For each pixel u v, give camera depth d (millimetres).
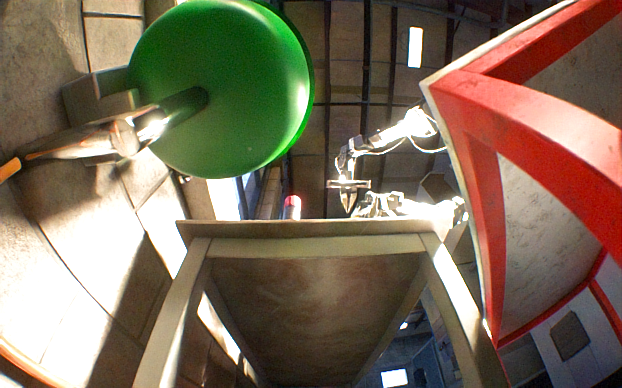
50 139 147
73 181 265
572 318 672
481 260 254
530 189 191
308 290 607
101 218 329
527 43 96
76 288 251
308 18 3383
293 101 278
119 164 380
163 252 529
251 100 269
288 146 374
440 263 407
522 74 107
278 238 495
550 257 269
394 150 4792
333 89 4119
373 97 4186
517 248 246
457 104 118
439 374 3057
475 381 215
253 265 553
